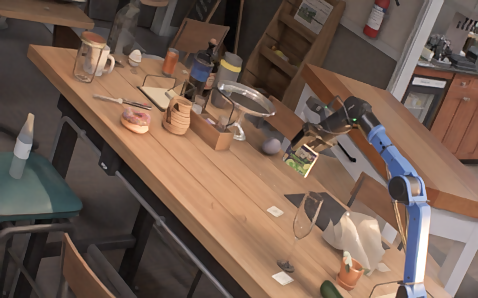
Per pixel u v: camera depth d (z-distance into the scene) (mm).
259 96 3063
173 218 2424
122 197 4294
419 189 2074
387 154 2098
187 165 2577
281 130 3653
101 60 2894
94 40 2759
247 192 2593
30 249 3065
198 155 2686
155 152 2559
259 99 3060
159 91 3024
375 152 3690
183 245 2367
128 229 4030
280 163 2947
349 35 6156
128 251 3517
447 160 3985
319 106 2242
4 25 5768
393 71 5874
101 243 3330
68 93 2738
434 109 6736
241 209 2463
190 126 2860
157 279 3746
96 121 2623
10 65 5200
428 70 6337
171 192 2361
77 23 3979
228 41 6714
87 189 4207
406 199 2027
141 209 3456
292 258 2322
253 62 6497
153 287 3674
